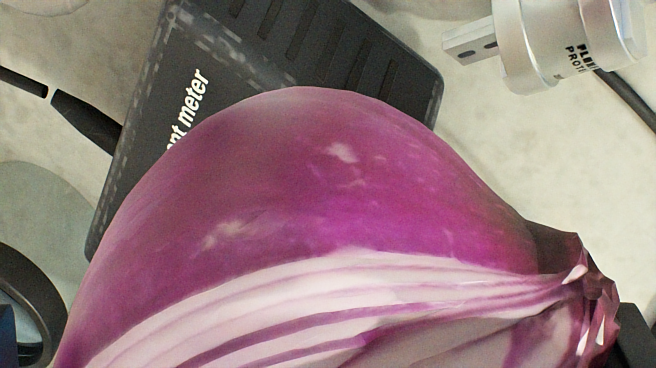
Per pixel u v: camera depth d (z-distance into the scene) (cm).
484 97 27.5
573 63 22.2
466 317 10.4
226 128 10.7
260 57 23.7
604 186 28.0
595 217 28.8
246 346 10.0
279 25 24.5
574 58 22.1
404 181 10.1
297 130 10.3
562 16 21.7
